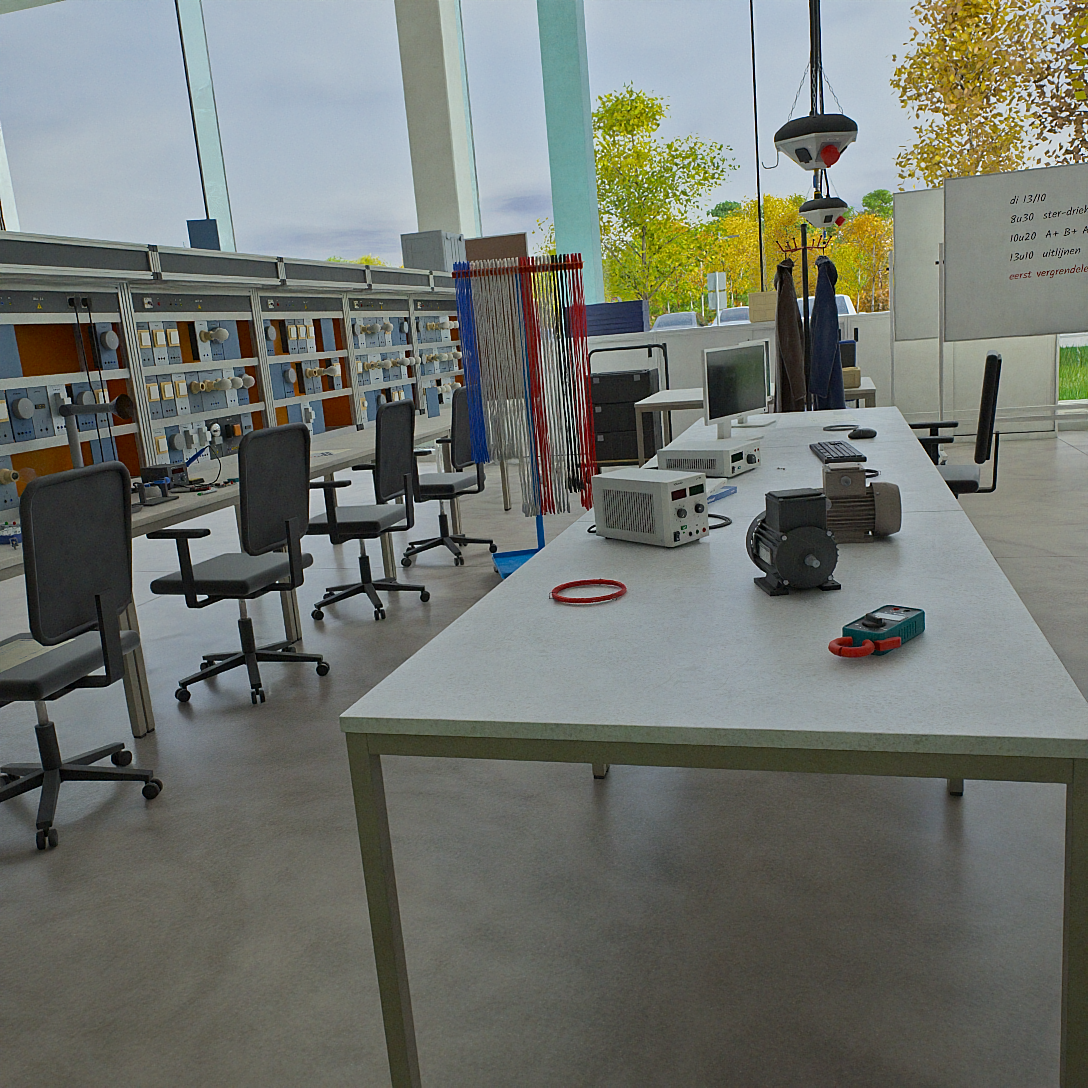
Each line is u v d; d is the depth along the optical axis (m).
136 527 3.468
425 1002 1.952
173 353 4.676
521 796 2.789
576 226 11.377
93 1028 1.959
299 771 3.084
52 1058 1.883
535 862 2.434
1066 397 12.065
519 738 1.368
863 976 1.918
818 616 1.710
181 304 4.727
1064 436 8.706
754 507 2.729
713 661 1.530
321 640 4.467
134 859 2.620
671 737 1.301
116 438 4.483
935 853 2.323
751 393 4.276
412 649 4.221
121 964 2.162
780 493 1.861
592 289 11.483
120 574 2.954
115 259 4.045
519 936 2.140
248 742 3.353
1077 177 7.137
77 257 3.842
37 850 2.716
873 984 1.893
